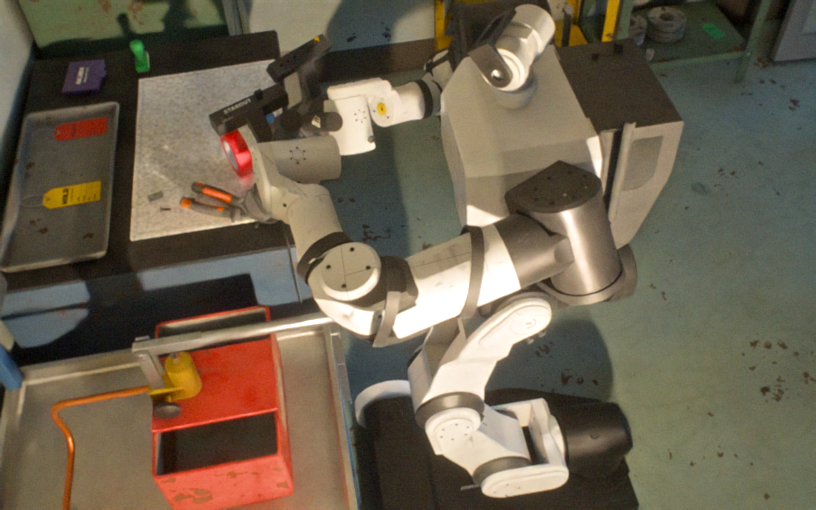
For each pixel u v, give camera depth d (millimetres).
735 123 3113
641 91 1105
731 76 3310
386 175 2965
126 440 1423
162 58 1884
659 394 2323
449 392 1574
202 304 1552
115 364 1520
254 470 1251
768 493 2117
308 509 1330
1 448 1377
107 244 1463
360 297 947
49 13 1887
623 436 1871
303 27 3136
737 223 2763
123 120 1735
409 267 965
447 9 3204
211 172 1611
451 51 1416
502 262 950
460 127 1118
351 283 948
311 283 1012
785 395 2311
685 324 2486
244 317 1437
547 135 1052
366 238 2758
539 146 1039
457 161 1135
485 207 1092
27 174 1621
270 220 1510
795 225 2750
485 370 1537
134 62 1876
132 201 1562
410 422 2048
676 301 2546
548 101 1098
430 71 1532
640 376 2365
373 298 942
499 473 1821
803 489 2122
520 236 954
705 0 3407
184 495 1267
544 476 1830
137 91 1802
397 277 945
